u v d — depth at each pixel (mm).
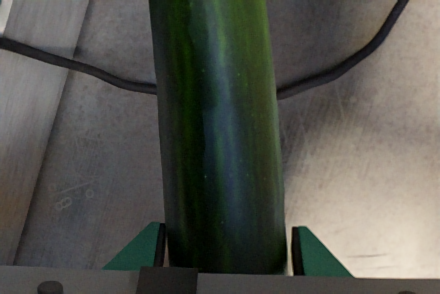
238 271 265
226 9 259
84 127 586
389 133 507
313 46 522
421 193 501
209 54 259
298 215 533
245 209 264
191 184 265
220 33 259
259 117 265
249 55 263
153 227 289
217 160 261
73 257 597
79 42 583
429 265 502
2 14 484
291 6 525
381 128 509
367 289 197
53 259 603
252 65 264
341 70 509
